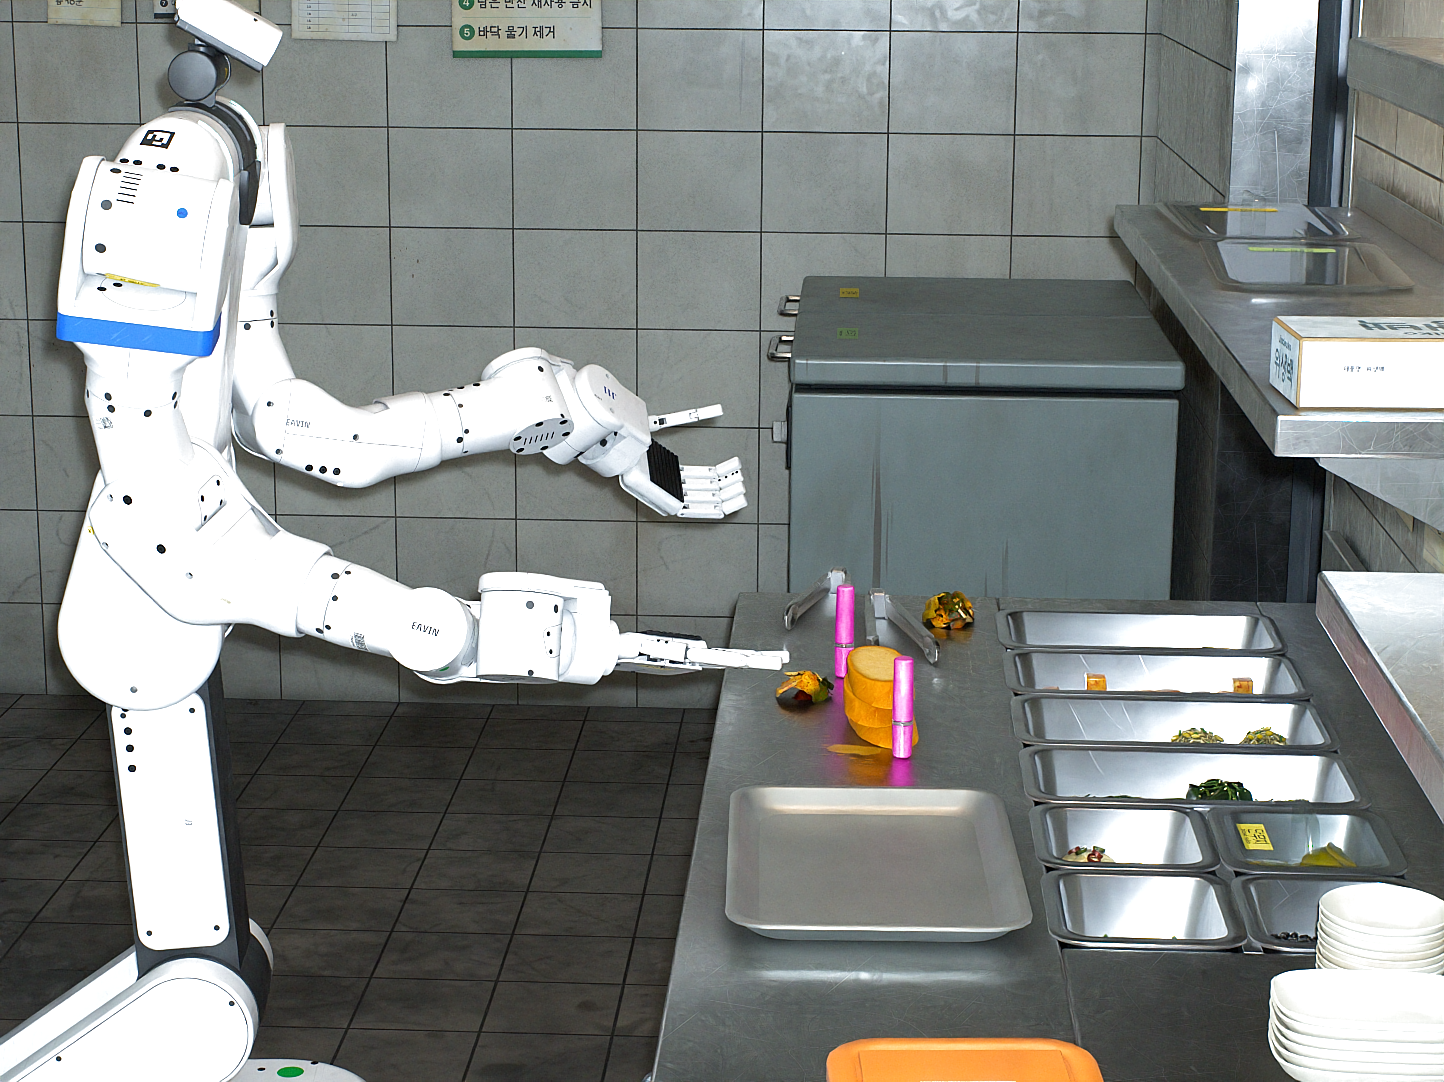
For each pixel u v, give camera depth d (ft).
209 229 8.033
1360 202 10.373
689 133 18.254
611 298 18.531
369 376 18.732
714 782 8.746
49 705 19.121
